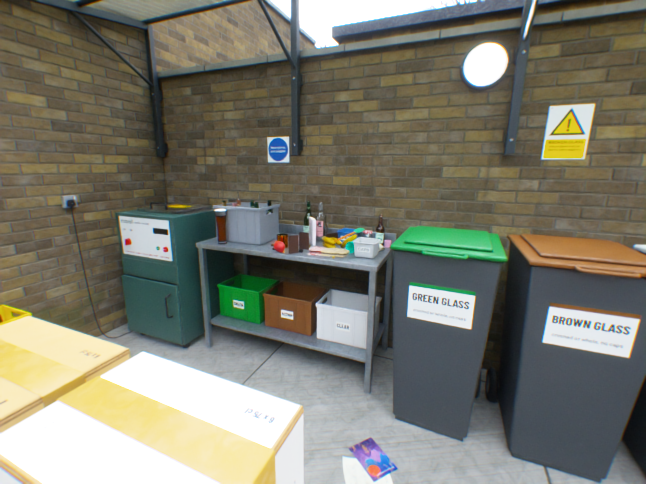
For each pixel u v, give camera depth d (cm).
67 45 228.3
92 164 251.7
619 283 124.5
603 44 170.1
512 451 158.3
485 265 141.7
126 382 40.2
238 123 269.2
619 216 181.9
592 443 143.0
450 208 216.6
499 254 141.3
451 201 215.8
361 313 208.2
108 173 263.9
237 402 37.0
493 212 207.2
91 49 242.7
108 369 45.0
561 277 131.5
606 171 180.2
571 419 143.9
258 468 28.9
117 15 251.2
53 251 232.2
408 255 155.6
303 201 259.7
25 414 36.3
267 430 33.1
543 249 143.4
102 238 264.5
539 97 185.4
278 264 282.1
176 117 294.1
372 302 189.3
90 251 256.2
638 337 126.5
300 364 232.9
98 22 245.5
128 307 259.9
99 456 30.0
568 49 176.1
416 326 162.9
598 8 165.5
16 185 209.4
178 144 299.6
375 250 198.7
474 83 193.0
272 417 34.8
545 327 138.5
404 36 203.5
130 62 271.7
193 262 245.6
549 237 168.3
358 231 225.8
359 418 183.4
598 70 172.9
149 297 246.8
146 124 291.0
